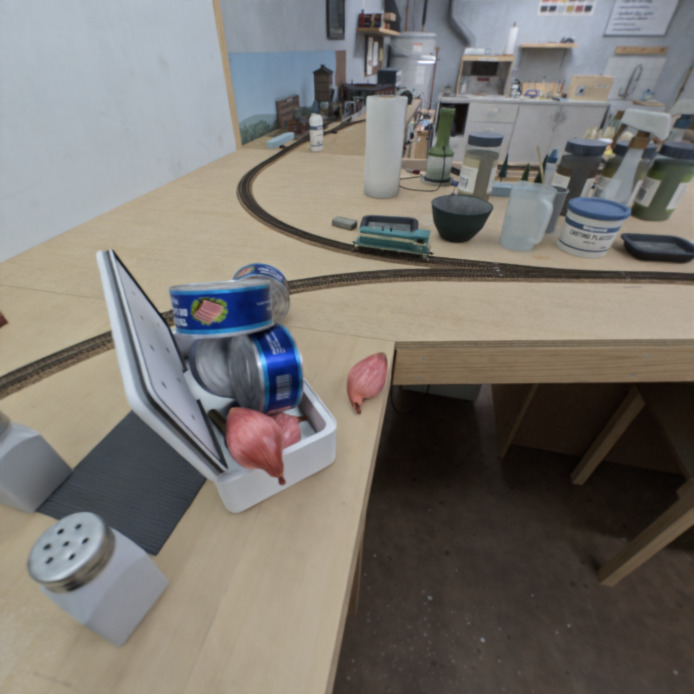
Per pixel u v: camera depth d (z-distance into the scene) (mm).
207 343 365
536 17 4284
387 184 981
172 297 301
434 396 1860
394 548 1296
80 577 211
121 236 795
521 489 1472
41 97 724
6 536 310
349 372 424
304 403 378
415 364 549
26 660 248
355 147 1510
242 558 299
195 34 1127
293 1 1807
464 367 555
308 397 361
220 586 283
